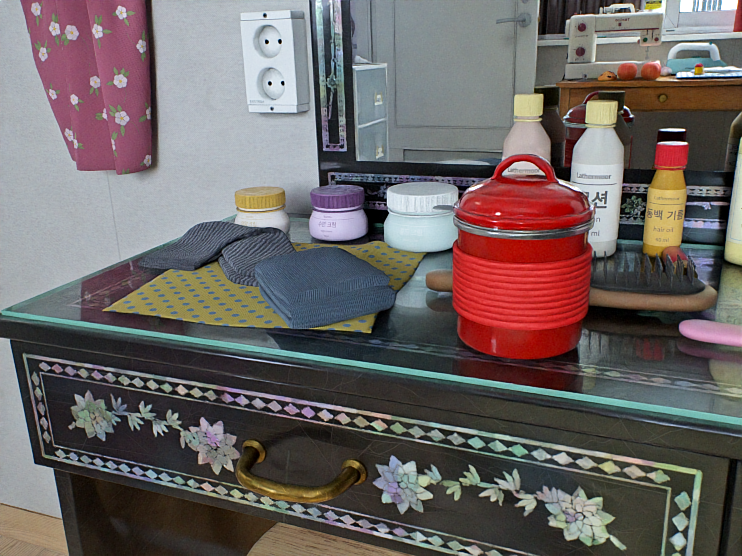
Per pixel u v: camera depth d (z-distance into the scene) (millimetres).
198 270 699
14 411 1326
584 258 469
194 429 568
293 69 867
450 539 506
